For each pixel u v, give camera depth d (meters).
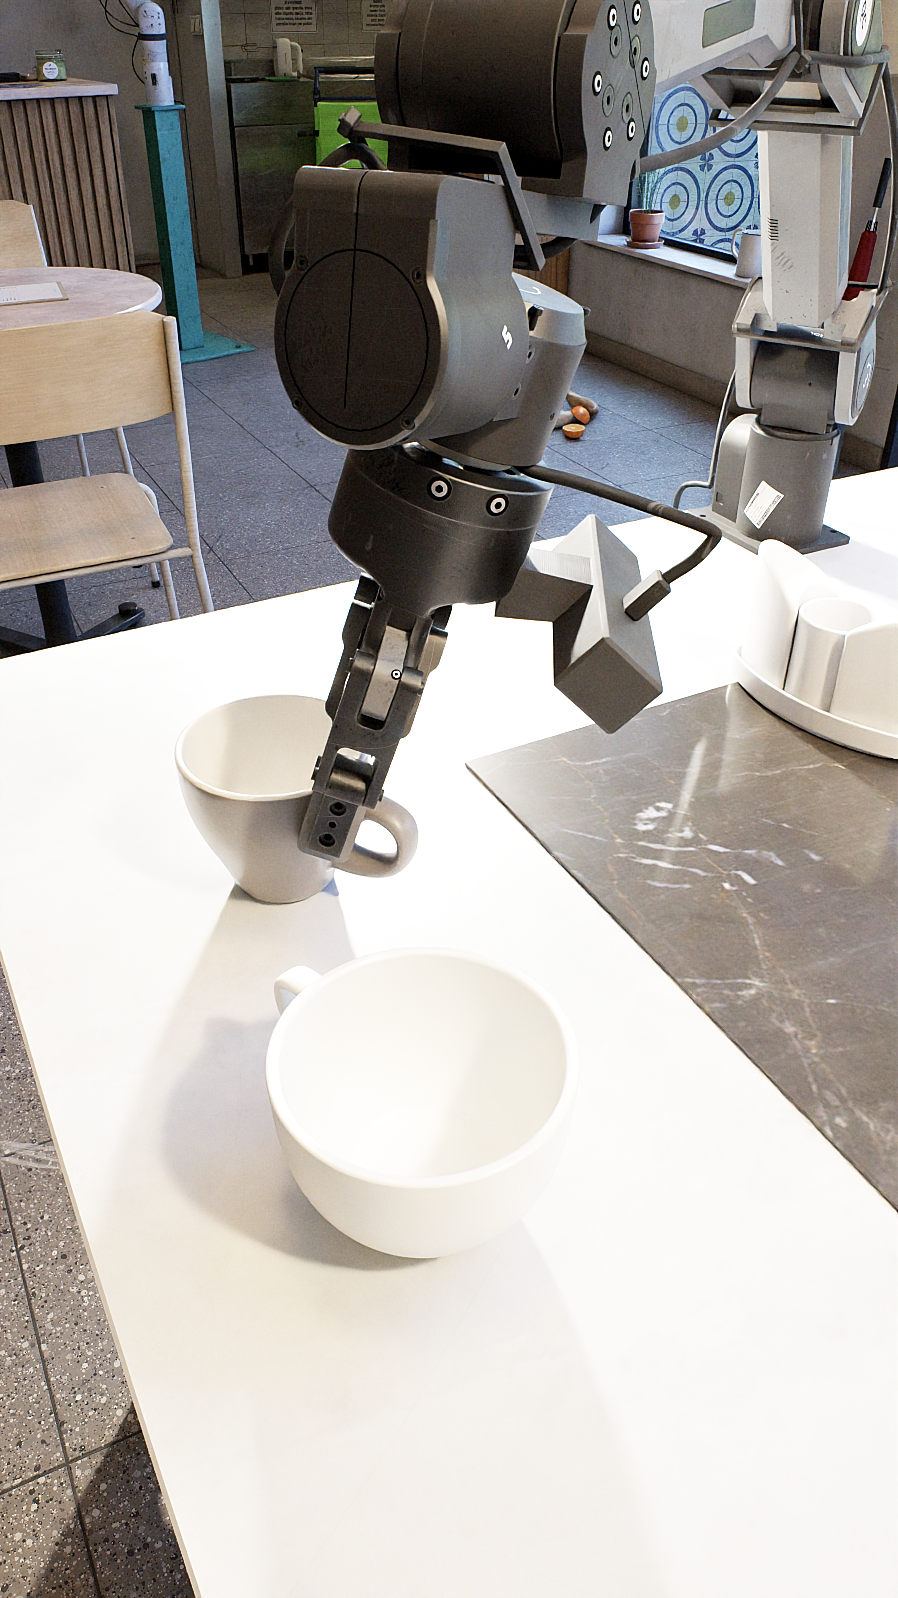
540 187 0.332
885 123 2.988
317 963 0.470
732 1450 0.309
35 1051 0.430
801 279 0.684
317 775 0.402
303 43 5.983
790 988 0.455
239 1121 0.403
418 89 0.330
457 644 0.703
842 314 0.717
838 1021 0.440
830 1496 0.298
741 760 0.592
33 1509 1.025
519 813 0.553
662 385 4.127
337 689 0.421
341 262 0.302
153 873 0.518
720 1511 0.296
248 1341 0.336
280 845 0.457
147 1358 0.331
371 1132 0.388
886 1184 0.378
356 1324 0.340
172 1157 0.390
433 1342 0.336
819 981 0.458
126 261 3.908
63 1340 1.163
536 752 0.598
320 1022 0.371
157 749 0.604
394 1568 0.285
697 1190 0.380
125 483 1.983
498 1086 0.388
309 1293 0.349
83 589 2.673
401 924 0.490
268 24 5.856
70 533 1.795
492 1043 0.387
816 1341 0.335
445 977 0.382
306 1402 0.321
